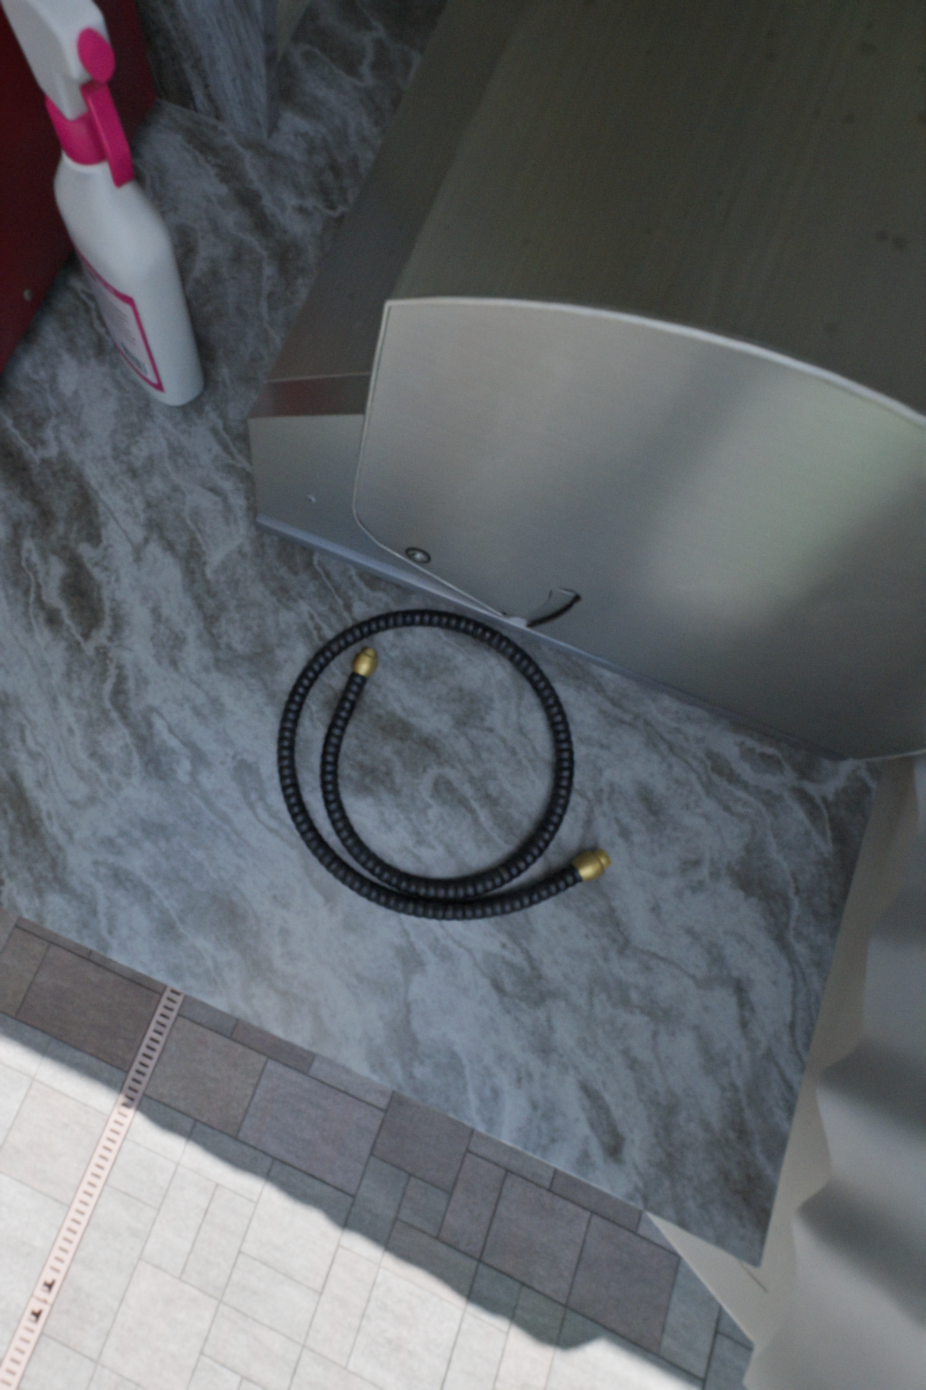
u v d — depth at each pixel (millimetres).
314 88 611
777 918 471
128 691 505
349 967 467
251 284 572
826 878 476
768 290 210
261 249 579
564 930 470
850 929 541
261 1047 1321
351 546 501
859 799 487
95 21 294
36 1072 1317
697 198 220
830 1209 445
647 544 326
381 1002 462
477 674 506
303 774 492
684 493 280
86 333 564
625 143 232
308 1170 1279
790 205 216
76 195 394
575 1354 1223
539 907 473
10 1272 1250
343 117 605
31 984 1348
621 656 468
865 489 240
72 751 496
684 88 232
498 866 470
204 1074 1311
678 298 212
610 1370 1219
